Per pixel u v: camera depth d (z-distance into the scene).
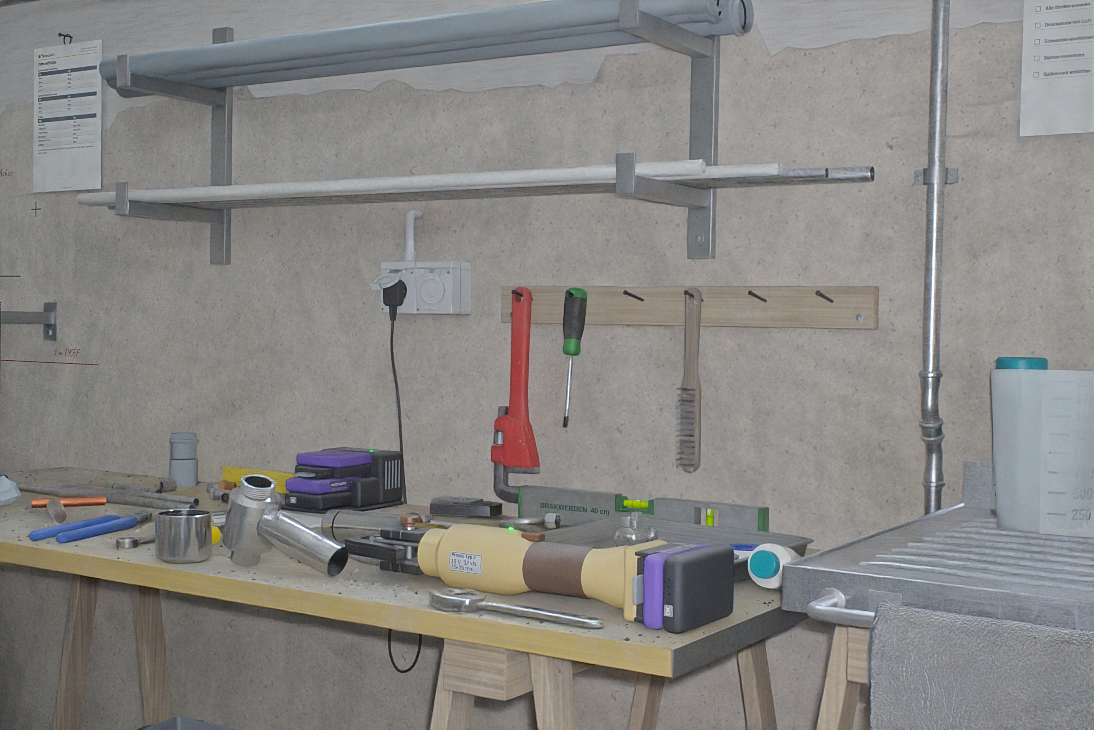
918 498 1.867
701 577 1.348
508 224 2.226
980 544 1.465
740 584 1.597
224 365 2.580
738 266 2.007
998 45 1.801
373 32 2.098
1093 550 1.449
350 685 2.422
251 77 2.427
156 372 2.681
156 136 2.672
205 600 2.616
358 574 1.613
